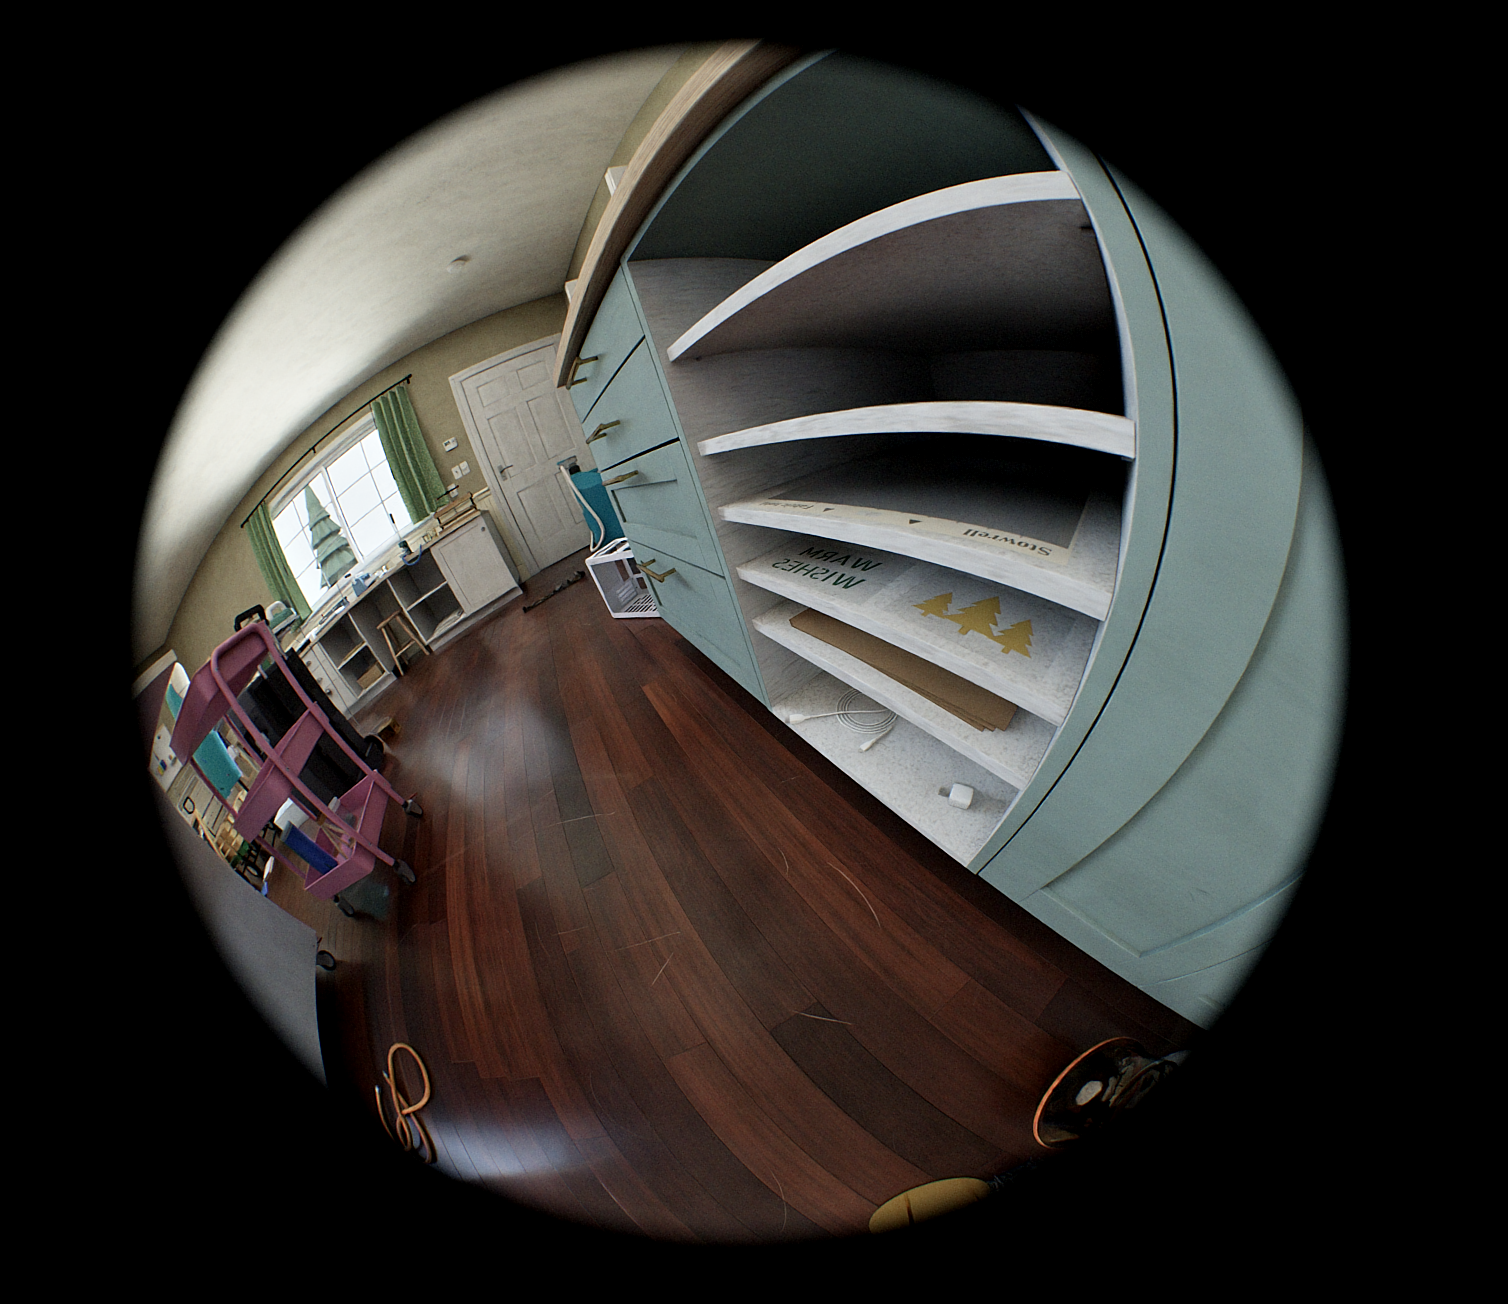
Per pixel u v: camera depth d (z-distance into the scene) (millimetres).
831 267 133
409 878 495
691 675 965
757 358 369
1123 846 123
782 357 384
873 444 533
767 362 378
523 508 2574
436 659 1920
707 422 378
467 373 1738
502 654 1529
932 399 574
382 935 353
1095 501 199
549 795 719
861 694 598
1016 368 384
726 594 532
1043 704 178
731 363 356
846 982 305
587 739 855
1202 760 65
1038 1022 136
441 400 1725
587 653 1250
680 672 991
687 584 675
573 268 1409
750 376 376
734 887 472
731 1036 266
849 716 564
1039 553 156
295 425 748
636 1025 287
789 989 316
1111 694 121
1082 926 156
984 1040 157
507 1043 221
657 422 407
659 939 414
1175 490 53
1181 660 73
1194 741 68
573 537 2934
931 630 265
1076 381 298
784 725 732
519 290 1442
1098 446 83
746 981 338
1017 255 68
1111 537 147
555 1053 226
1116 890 126
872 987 288
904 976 286
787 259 137
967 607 275
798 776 620
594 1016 297
